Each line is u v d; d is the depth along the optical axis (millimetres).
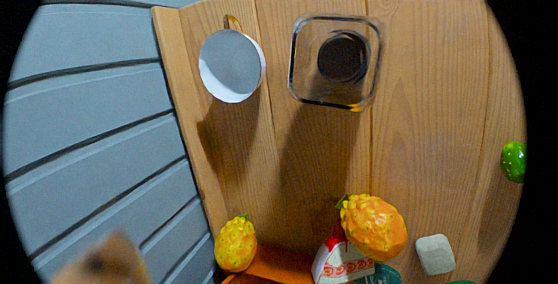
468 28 225
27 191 194
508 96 229
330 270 339
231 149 422
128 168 308
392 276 376
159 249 352
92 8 259
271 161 397
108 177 281
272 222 450
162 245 358
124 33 298
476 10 213
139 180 324
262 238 478
